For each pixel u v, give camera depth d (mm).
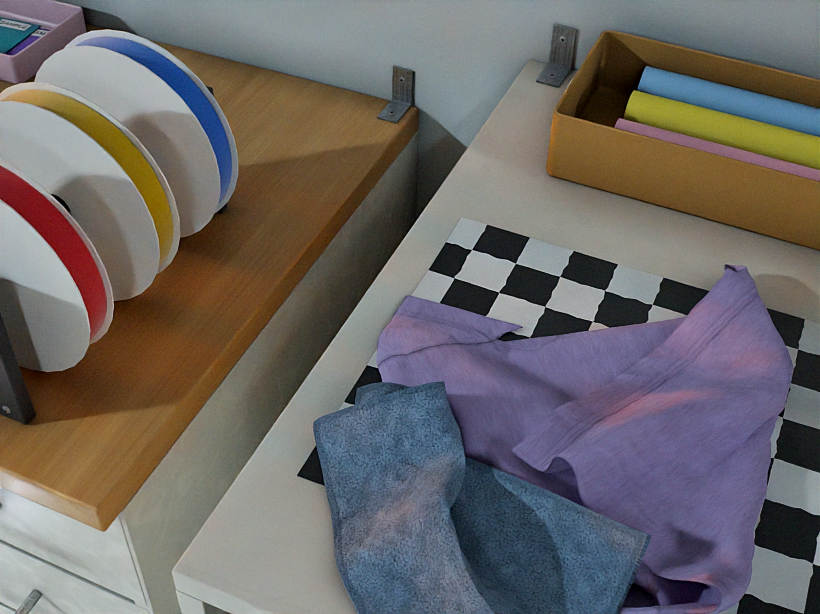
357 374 663
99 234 763
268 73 1088
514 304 713
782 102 834
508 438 604
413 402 592
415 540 544
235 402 840
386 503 580
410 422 589
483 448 597
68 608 885
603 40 881
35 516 783
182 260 867
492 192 806
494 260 746
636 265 748
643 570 544
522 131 869
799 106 830
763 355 656
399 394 596
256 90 1063
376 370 664
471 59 988
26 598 884
